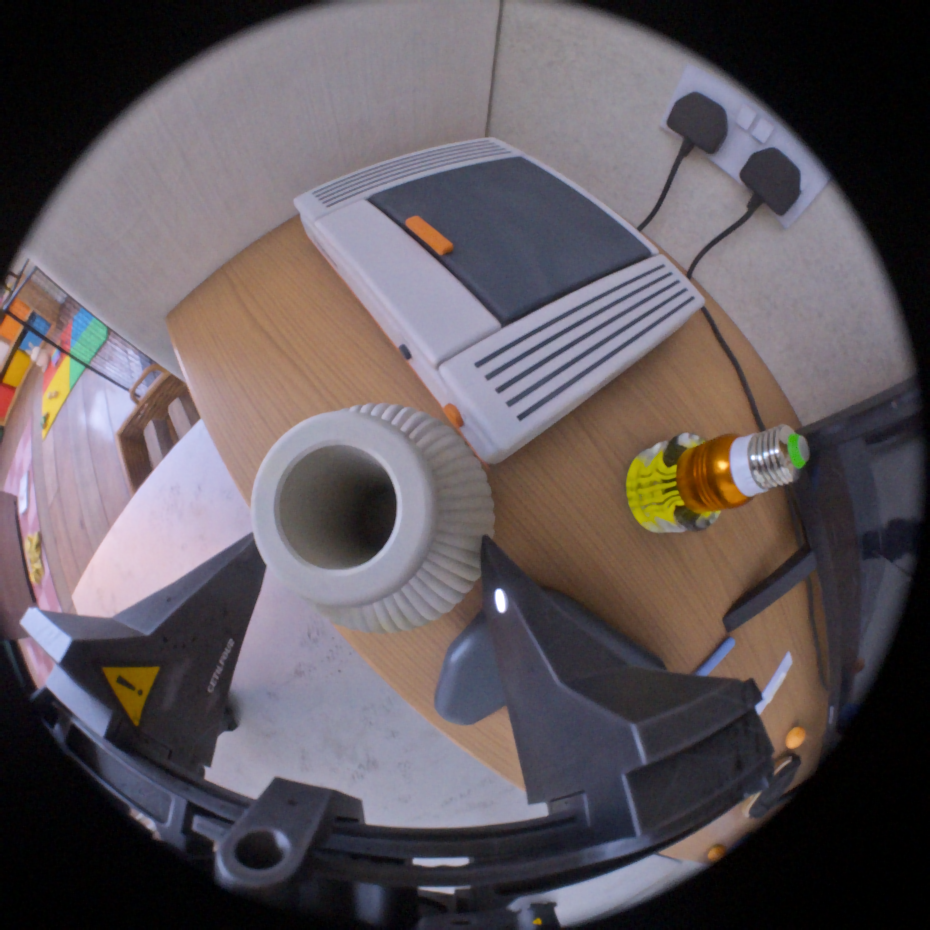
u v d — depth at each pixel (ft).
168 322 0.706
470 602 0.578
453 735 0.514
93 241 0.319
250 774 0.604
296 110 0.449
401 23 0.272
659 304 0.538
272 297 0.715
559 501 0.621
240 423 0.640
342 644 0.740
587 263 0.546
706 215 0.582
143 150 0.243
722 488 0.382
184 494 0.806
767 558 0.596
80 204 0.203
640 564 0.596
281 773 0.620
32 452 2.590
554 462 0.638
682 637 0.559
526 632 0.201
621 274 0.552
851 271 0.239
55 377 2.889
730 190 0.443
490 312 0.559
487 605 0.293
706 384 0.696
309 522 0.287
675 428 0.663
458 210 0.570
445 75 0.540
